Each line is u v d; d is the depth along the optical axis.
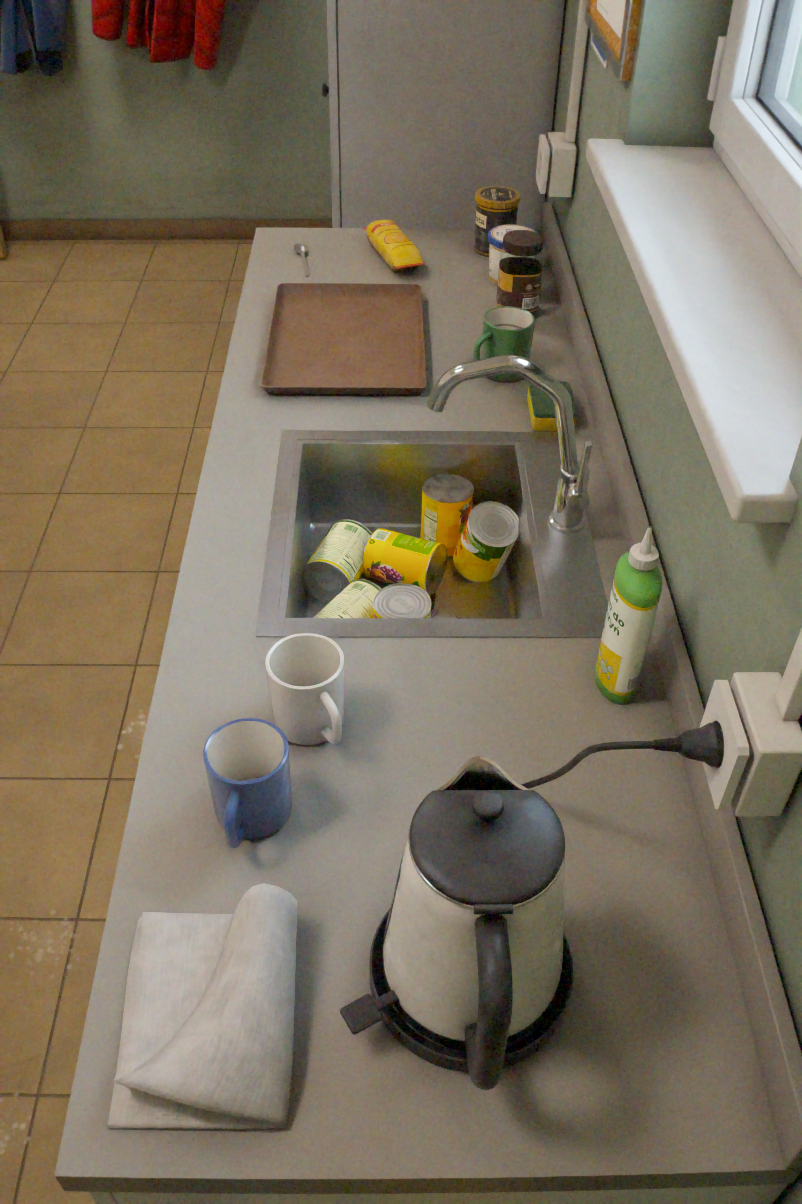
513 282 1.791
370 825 1.055
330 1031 0.896
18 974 1.854
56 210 4.057
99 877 2.006
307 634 1.119
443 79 2.010
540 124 2.071
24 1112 1.675
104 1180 0.809
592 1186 0.829
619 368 1.508
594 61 1.668
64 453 3.043
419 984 0.837
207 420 3.179
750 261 1.187
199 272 3.924
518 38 1.960
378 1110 0.847
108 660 2.433
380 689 1.192
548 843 0.781
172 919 0.967
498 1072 0.768
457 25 1.943
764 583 0.933
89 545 2.737
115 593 2.602
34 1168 1.611
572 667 1.222
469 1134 0.834
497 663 1.225
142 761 1.110
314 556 1.485
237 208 4.068
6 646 2.460
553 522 1.406
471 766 0.849
